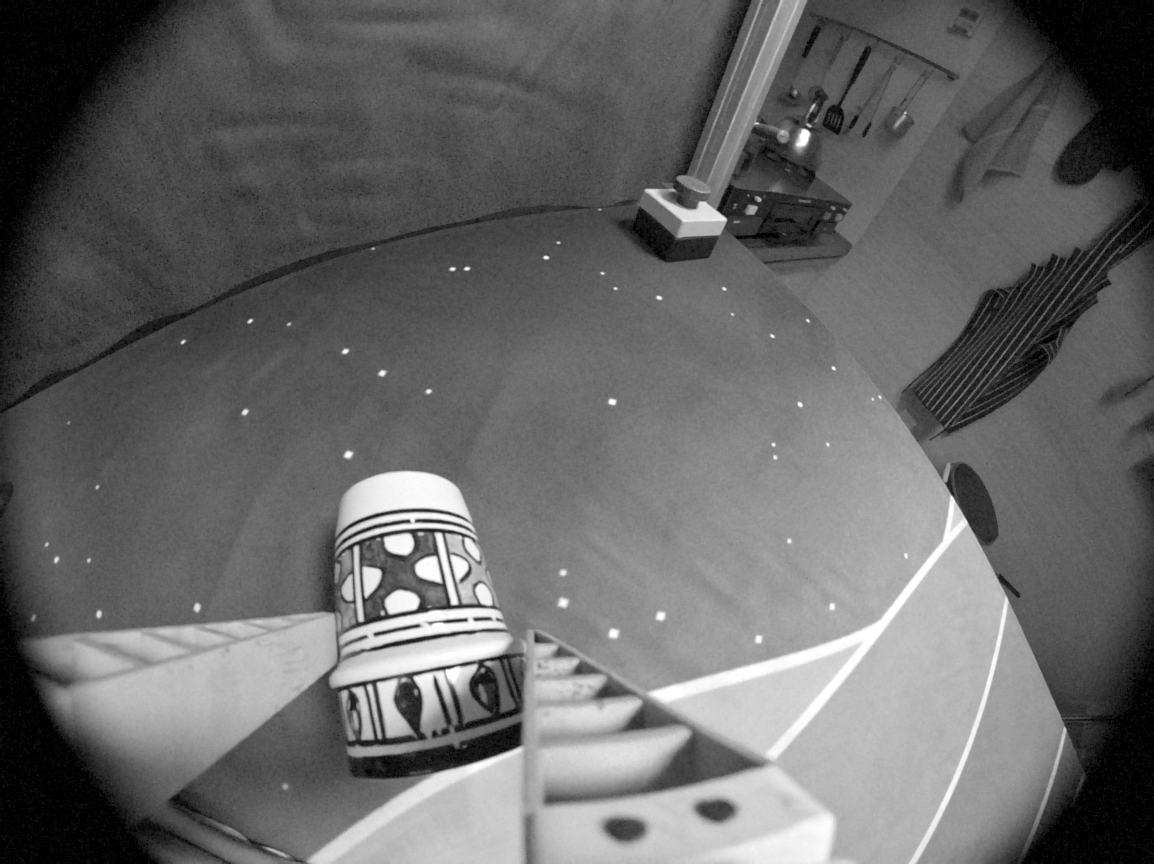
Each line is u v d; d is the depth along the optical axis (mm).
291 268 349
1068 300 457
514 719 103
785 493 254
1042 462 644
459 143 277
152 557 139
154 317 220
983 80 430
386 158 255
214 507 168
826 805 142
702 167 403
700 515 234
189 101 122
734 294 369
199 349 218
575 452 240
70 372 212
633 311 320
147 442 171
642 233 383
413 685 95
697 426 269
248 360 224
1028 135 400
